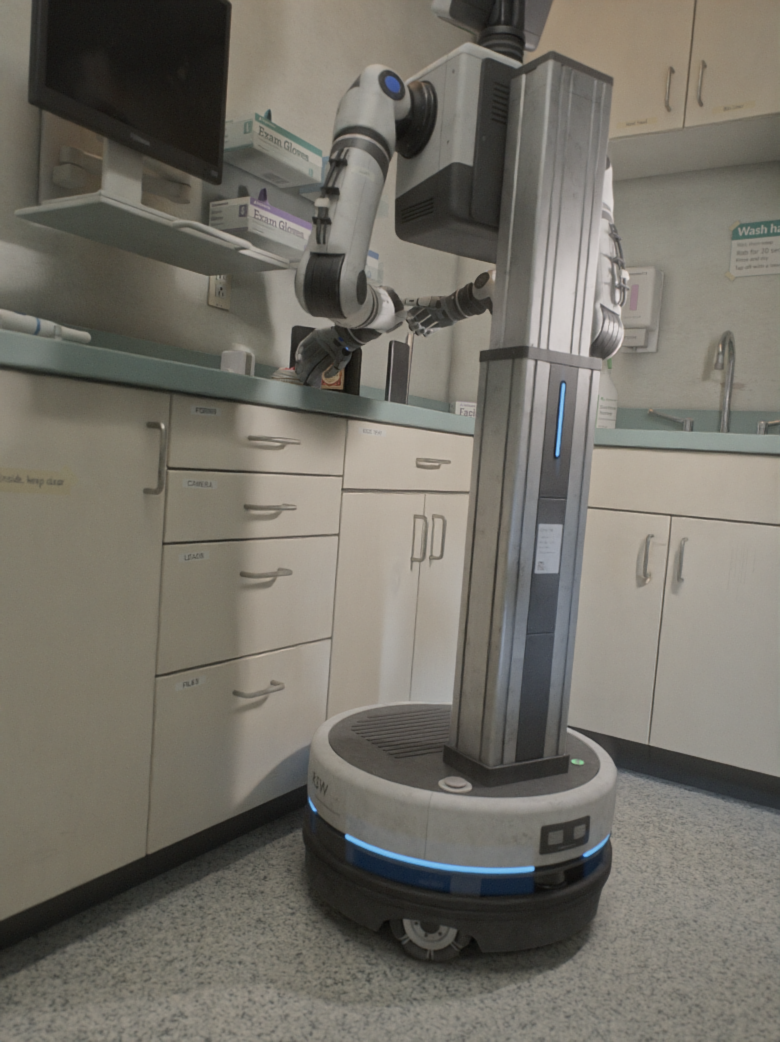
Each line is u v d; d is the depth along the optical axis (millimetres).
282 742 1539
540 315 1246
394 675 1846
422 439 1841
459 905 1194
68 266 1635
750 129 2145
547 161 1218
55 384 1072
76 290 1656
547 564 1280
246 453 1380
